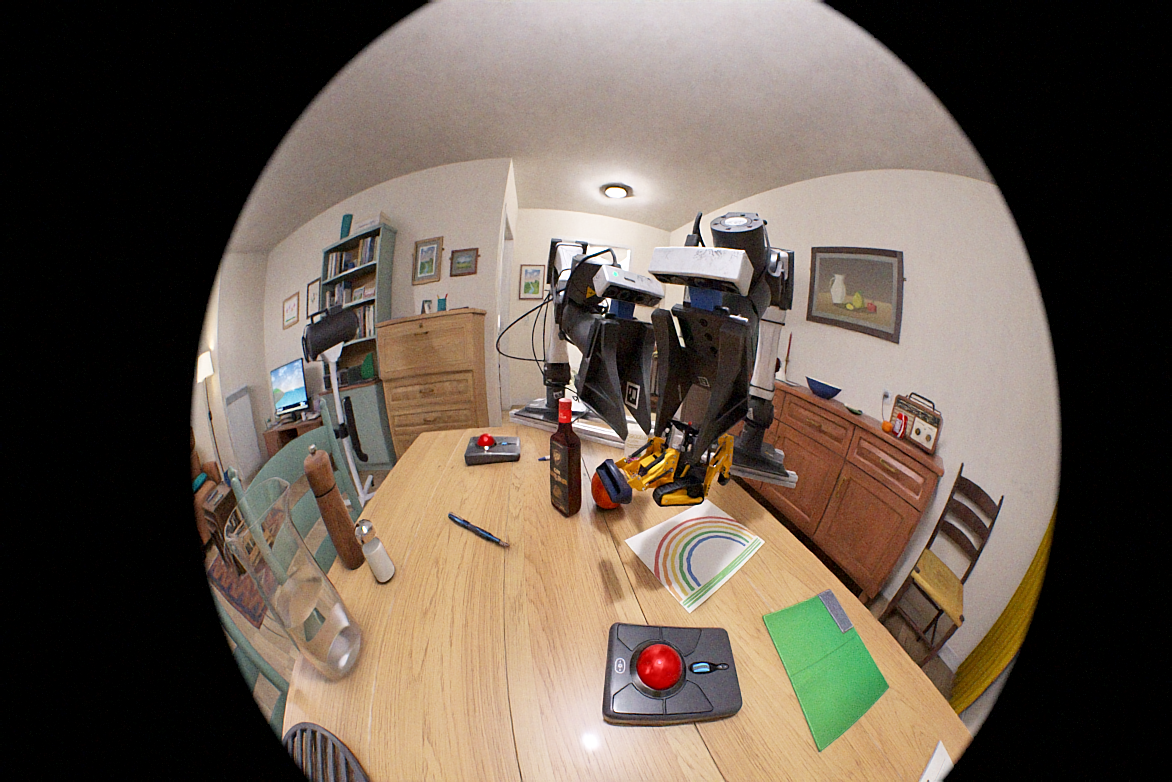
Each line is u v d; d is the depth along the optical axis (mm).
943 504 566
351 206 734
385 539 272
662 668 173
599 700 175
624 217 2800
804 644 210
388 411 1406
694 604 284
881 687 110
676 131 1042
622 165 1582
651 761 122
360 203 787
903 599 716
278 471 155
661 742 139
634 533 398
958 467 480
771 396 529
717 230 187
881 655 150
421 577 245
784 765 91
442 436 619
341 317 720
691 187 1814
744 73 377
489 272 1694
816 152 722
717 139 1027
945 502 554
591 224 2784
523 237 2565
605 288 241
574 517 417
